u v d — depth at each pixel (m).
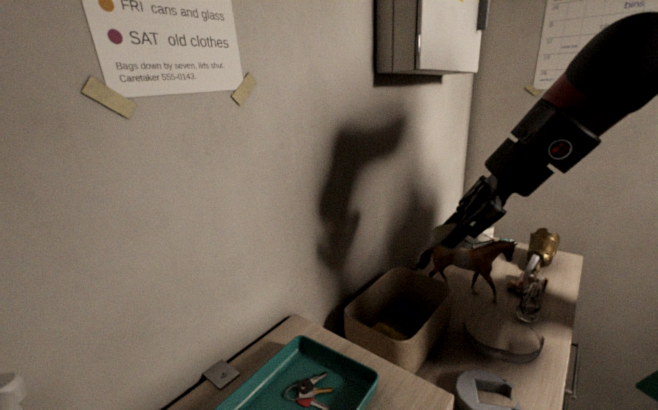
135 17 0.298
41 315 0.282
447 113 0.947
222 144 0.391
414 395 0.384
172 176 0.350
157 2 0.309
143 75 0.311
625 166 0.901
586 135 0.358
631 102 0.355
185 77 0.342
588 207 0.980
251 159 0.428
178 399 0.404
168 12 0.318
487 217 0.425
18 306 0.269
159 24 0.314
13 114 0.247
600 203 0.959
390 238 0.794
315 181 0.537
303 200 0.522
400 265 0.870
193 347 0.408
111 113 0.297
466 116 1.087
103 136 0.295
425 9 0.543
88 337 0.314
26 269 0.269
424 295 0.734
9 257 0.259
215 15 0.356
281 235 0.496
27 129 0.255
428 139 0.872
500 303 0.776
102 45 0.282
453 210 1.153
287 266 0.519
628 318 0.997
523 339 0.664
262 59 0.415
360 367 0.400
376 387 0.381
